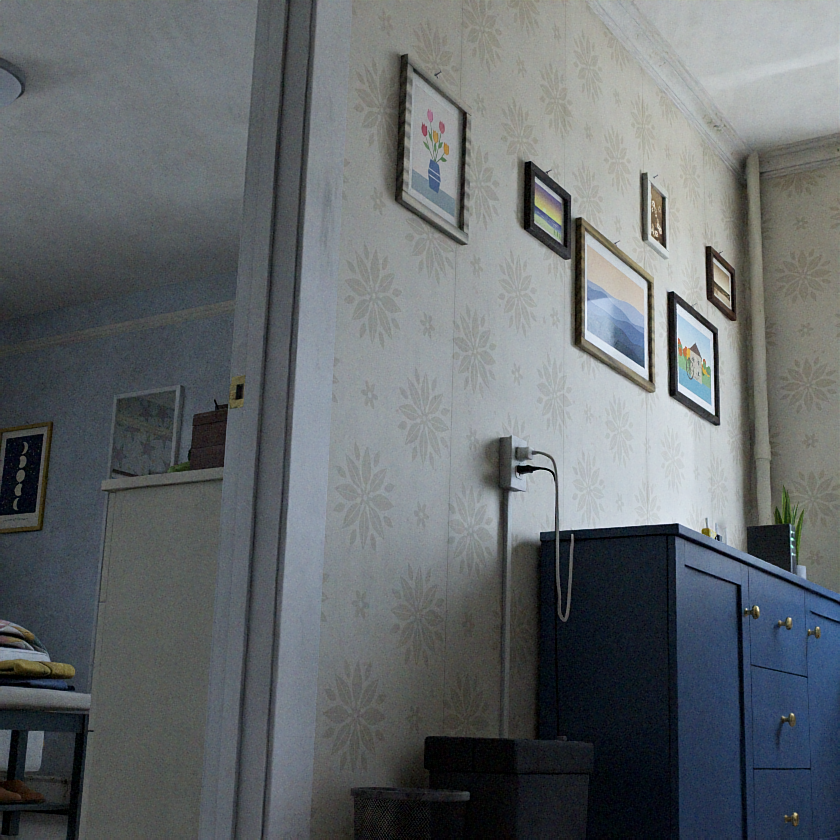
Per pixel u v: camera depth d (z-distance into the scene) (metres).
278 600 2.079
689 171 4.098
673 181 3.956
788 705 3.289
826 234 4.367
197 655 2.349
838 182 4.385
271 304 2.225
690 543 2.791
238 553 2.125
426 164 2.635
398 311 2.498
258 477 2.153
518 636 2.784
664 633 2.680
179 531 2.441
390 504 2.403
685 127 4.110
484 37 2.942
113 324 6.156
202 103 4.307
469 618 2.611
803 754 3.360
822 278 4.339
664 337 3.745
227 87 4.194
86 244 5.591
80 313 6.349
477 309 2.776
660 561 2.721
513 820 2.167
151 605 2.438
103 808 2.388
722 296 4.230
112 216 5.277
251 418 2.176
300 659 2.101
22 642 4.625
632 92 3.730
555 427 3.050
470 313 2.747
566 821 2.327
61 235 5.498
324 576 2.203
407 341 2.515
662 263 3.796
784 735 3.234
